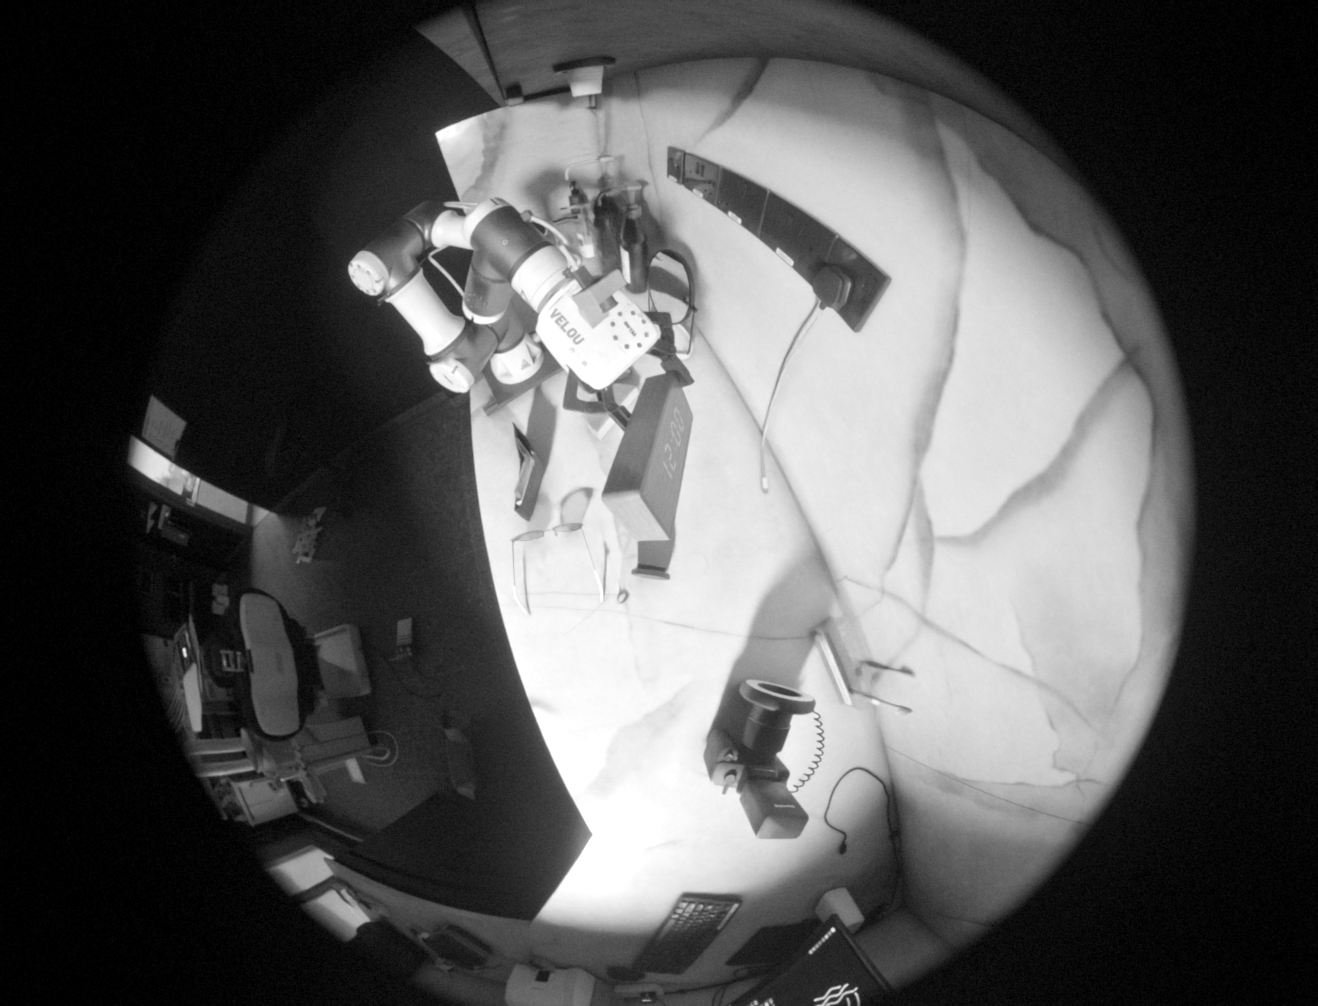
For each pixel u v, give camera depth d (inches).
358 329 38.63
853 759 16.12
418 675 49.18
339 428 55.55
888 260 7.69
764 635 19.52
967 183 2.68
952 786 8.37
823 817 14.48
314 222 13.84
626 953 8.22
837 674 17.51
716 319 23.83
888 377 10.69
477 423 24.55
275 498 54.40
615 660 18.99
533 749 46.19
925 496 10.76
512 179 27.82
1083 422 2.91
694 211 18.20
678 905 11.19
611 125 20.27
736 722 17.64
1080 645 3.07
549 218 37.42
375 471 64.14
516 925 8.89
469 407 69.58
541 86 10.66
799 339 15.43
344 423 55.52
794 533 21.75
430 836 23.04
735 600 20.29
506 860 20.80
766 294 16.22
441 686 48.94
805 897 10.97
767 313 17.09
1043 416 4.39
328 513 60.06
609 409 11.91
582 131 23.77
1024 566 6.06
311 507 60.51
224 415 21.55
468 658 51.37
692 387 25.62
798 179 8.76
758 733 14.42
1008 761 5.01
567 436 24.04
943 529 10.08
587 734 17.28
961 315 6.06
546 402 25.12
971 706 8.42
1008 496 6.52
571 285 9.31
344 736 32.63
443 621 53.41
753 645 19.32
